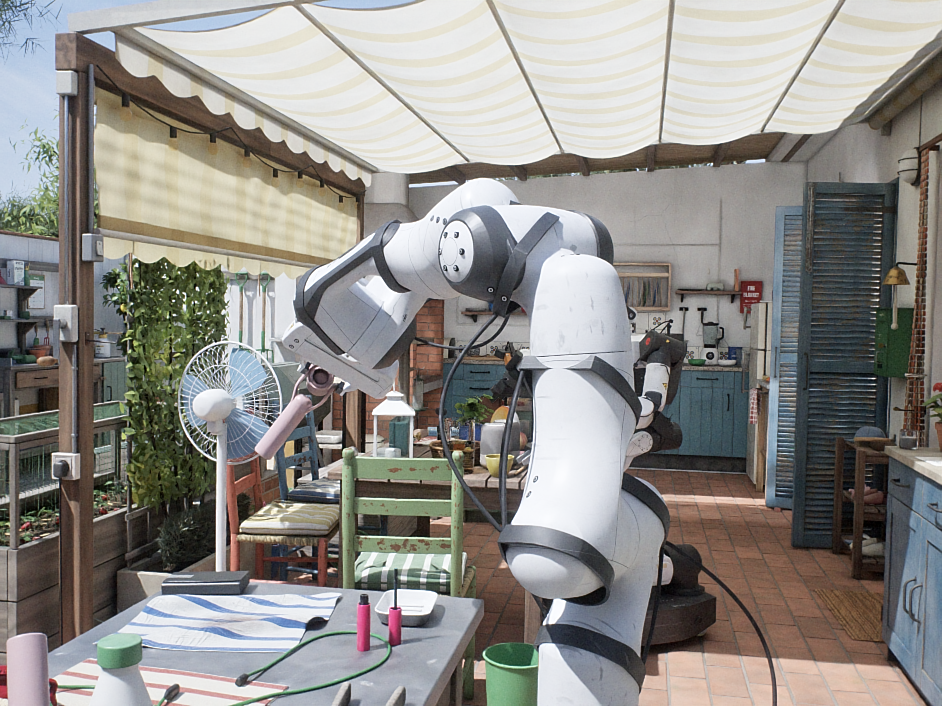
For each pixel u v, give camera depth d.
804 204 5.244
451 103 4.111
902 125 5.155
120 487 3.943
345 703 1.116
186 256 3.785
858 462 4.696
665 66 3.958
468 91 3.961
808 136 7.057
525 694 2.716
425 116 4.597
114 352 9.325
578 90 4.147
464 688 3.146
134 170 3.391
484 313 8.555
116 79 3.215
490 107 4.325
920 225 4.489
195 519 3.707
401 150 5.116
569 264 0.979
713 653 3.627
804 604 4.280
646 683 3.314
